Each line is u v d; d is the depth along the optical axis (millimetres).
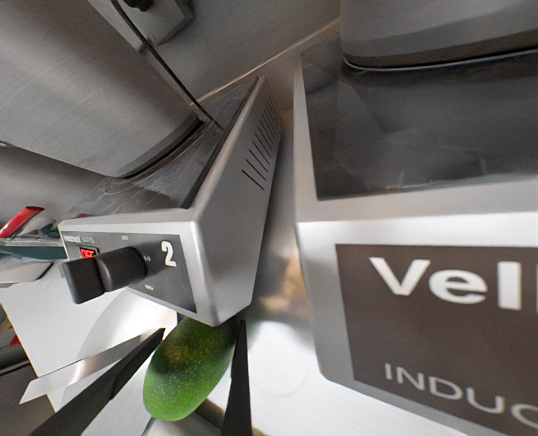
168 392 66
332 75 89
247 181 120
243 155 117
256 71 252
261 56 244
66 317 217
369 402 73
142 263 94
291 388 87
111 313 163
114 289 85
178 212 79
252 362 101
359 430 70
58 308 240
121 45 100
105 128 103
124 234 102
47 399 826
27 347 214
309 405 80
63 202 234
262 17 203
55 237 213
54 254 244
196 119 159
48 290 293
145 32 200
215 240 80
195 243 71
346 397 77
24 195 204
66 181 232
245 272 105
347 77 79
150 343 82
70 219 165
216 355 78
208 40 228
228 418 50
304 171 57
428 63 57
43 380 109
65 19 77
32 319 254
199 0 190
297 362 92
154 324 135
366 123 52
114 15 194
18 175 197
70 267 76
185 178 91
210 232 77
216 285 78
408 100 50
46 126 91
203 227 73
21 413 756
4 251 207
